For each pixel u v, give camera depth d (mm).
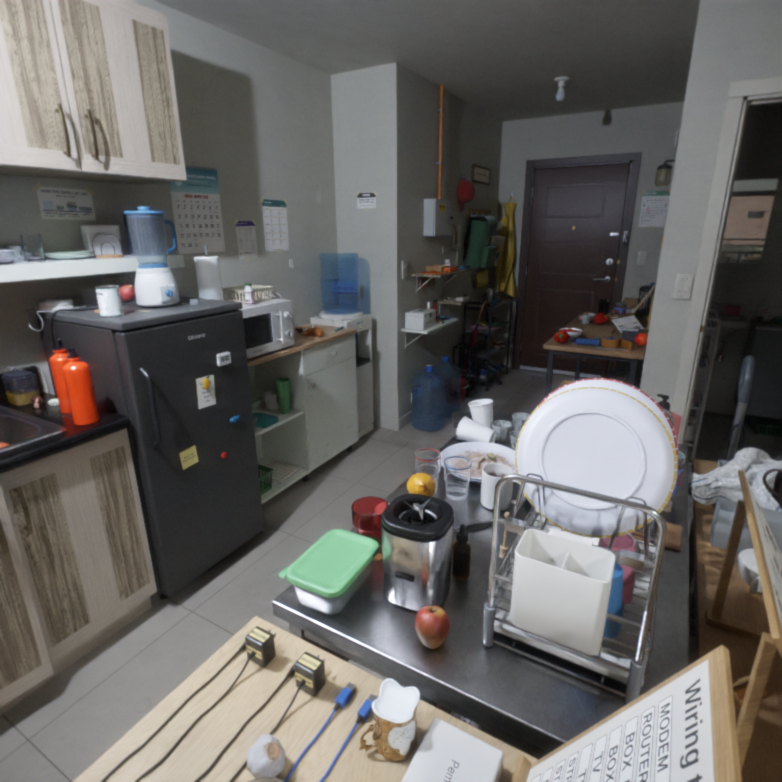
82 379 1599
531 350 5183
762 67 2039
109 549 1742
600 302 3727
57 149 1639
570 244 4714
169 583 1947
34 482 1495
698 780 379
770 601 576
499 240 4708
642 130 4187
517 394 4520
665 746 437
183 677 1696
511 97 3832
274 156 2908
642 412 766
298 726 705
